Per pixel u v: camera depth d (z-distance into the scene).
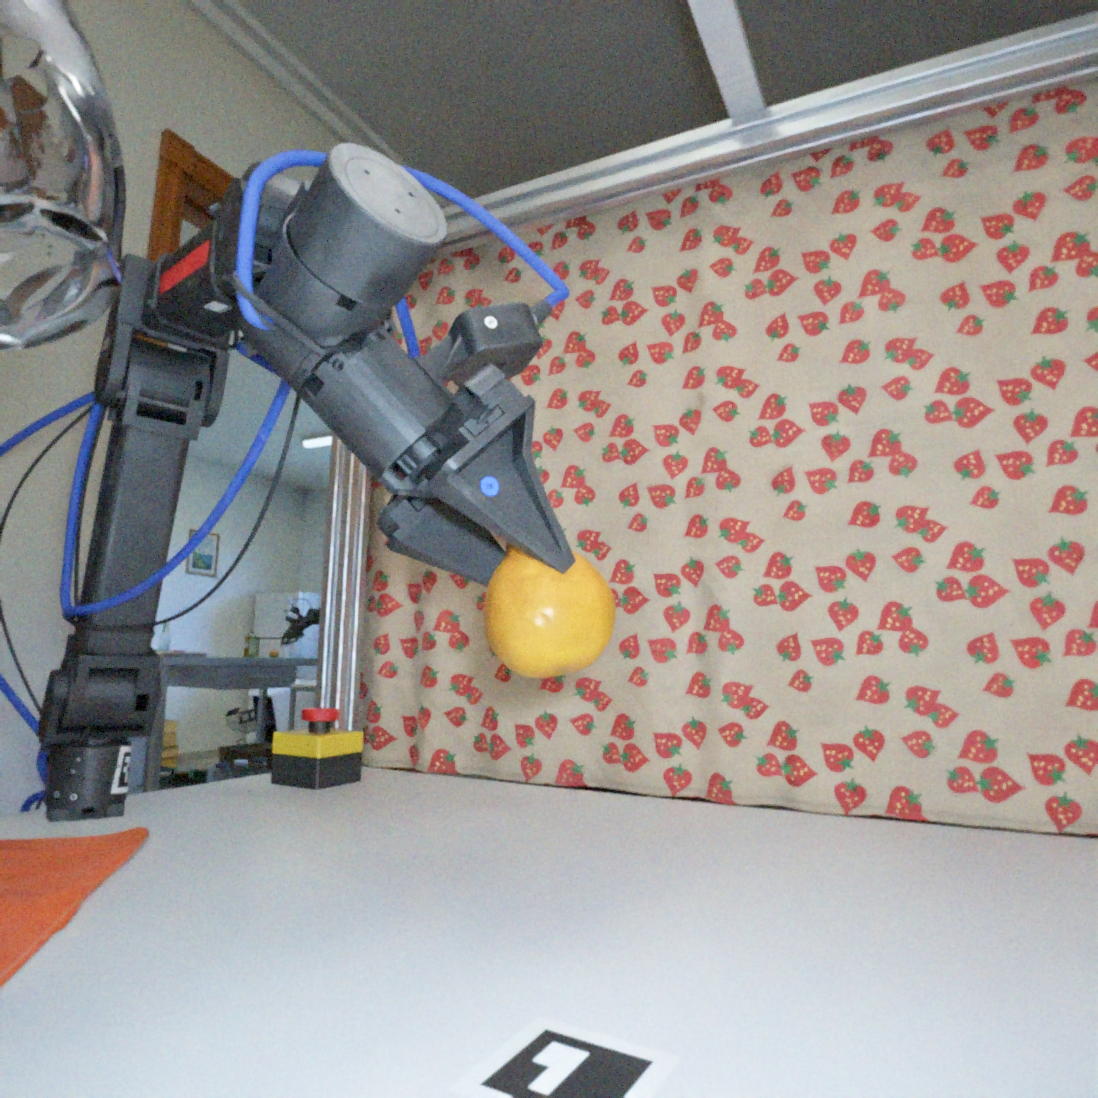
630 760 0.770
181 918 0.373
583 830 0.590
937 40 1.889
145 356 0.557
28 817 0.584
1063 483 0.629
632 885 0.446
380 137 2.307
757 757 0.714
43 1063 0.235
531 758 0.815
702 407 0.791
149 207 1.630
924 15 1.814
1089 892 0.433
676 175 0.812
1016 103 0.690
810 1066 0.245
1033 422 0.647
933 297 0.694
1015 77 0.647
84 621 0.575
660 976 0.317
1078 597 0.612
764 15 1.833
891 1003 0.291
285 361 0.359
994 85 0.658
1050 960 0.333
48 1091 0.220
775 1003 0.292
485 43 1.939
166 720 5.580
